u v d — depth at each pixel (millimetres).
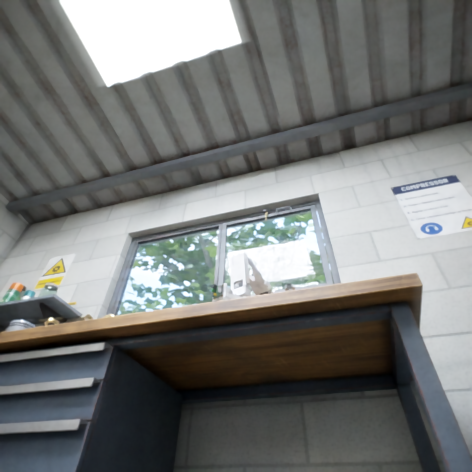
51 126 2279
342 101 2077
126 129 2256
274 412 1216
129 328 937
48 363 992
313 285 1617
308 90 2030
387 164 1990
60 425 805
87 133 2294
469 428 1017
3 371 1023
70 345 1016
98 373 914
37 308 1808
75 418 839
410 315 767
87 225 2538
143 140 2327
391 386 1090
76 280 2107
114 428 892
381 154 2073
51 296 1722
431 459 925
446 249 1471
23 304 1782
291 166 2274
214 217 2172
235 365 1101
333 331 913
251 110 2117
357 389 1119
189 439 1239
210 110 2135
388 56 1874
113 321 950
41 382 950
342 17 1773
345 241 1675
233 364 1096
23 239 2684
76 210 2774
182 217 2240
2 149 2457
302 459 1090
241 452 1157
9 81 2139
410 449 1024
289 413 1198
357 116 2034
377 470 1013
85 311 1886
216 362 1088
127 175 2413
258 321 877
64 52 2007
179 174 2450
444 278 1380
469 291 1311
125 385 973
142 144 2328
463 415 1044
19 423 844
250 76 1990
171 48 1954
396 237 1598
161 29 1893
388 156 2039
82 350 949
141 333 956
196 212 2232
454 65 1910
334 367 1088
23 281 2274
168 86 2059
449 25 1763
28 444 828
